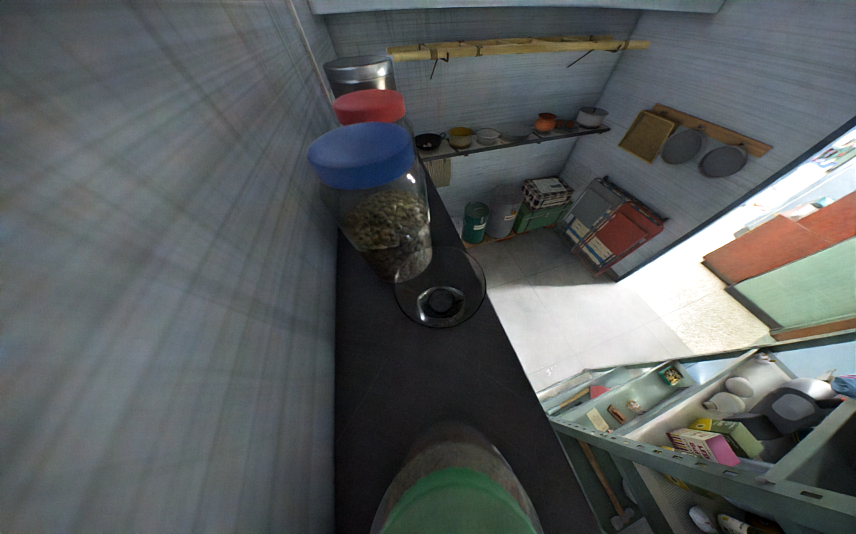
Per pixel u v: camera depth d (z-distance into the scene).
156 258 0.101
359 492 0.180
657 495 0.481
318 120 0.466
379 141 0.183
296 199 0.270
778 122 0.981
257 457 0.125
